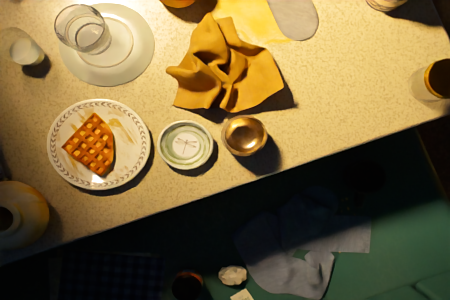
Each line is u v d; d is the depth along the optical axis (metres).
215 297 1.203
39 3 0.937
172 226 1.209
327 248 1.202
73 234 0.921
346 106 0.928
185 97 0.923
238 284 1.181
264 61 0.900
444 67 0.836
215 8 0.935
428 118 0.927
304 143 0.926
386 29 0.933
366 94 0.929
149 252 1.207
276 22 0.932
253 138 0.919
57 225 0.922
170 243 1.208
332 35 0.933
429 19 0.934
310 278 1.182
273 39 0.933
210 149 0.902
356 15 0.934
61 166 0.909
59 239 0.921
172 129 0.914
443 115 0.927
